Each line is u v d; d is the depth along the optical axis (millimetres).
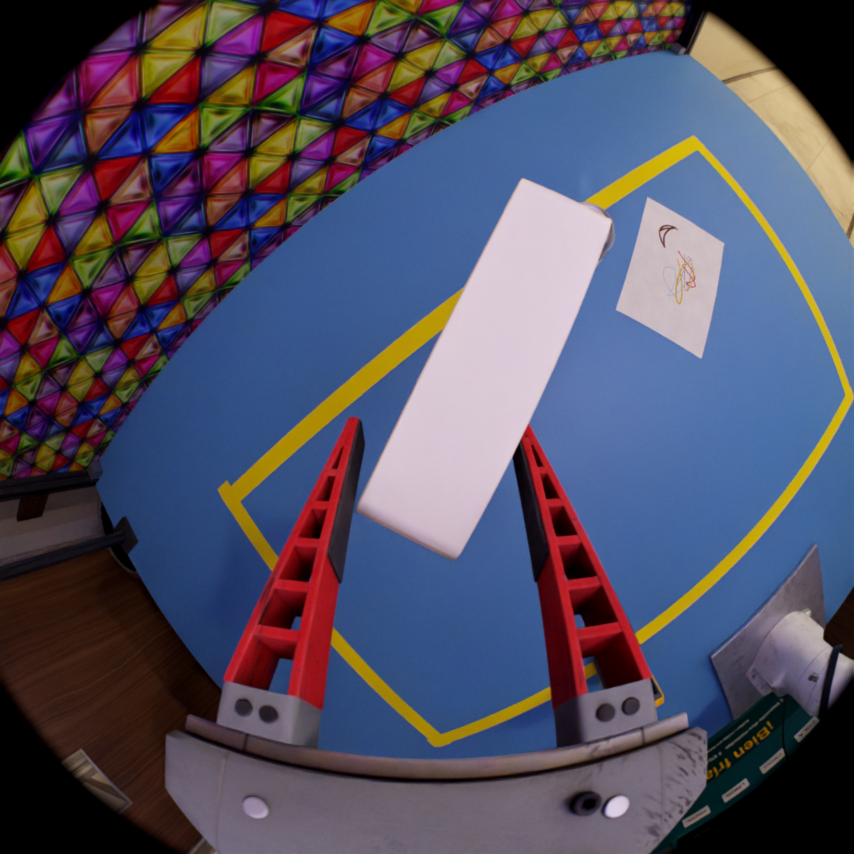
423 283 490
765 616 394
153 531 571
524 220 127
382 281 498
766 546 410
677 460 441
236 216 407
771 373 409
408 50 294
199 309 514
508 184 469
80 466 550
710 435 431
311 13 185
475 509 128
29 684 365
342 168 452
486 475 128
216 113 246
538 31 317
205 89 209
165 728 715
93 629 759
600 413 458
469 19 268
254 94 253
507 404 127
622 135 437
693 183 420
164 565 569
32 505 670
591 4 257
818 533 384
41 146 114
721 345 426
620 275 449
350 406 506
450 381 130
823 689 178
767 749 383
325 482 121
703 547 432
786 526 402
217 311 539
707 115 399
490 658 481
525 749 472
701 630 428
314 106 318
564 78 446
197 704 911
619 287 450
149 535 573
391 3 209
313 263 513
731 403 425
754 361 415
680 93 406
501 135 468
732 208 409
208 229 391
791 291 394
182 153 263
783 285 397
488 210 475
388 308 497
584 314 459
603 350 456
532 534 112
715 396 429
